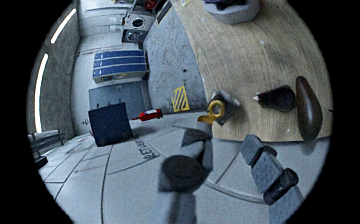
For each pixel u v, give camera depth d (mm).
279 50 64
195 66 1263
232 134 205
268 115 123
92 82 1797
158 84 2346
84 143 483
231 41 142
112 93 2248
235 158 161
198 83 1309
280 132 100
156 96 2604
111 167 192
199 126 58
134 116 2666
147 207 76
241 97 169
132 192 107
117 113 516
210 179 124
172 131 539
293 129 71
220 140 267
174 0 194
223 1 62
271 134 119
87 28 893
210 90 233
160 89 2310
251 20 76
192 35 219
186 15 198
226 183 102
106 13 887
